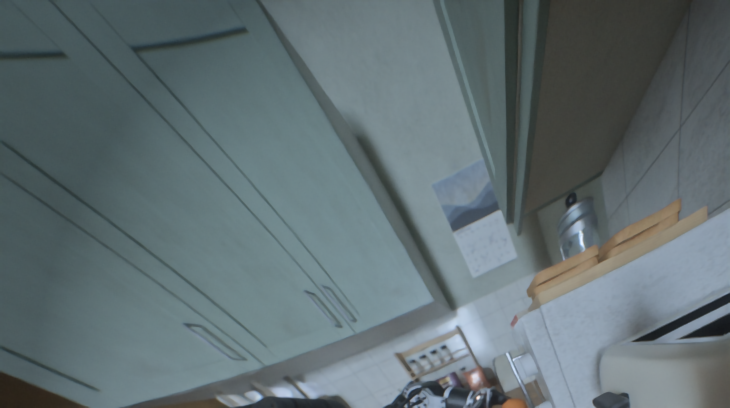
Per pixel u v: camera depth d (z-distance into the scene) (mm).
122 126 723
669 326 217
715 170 373
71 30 681
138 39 685
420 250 1099
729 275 280
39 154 735
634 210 533
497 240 1124
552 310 260
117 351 871
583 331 275
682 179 418
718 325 164
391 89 942
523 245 1155
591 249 285
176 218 775
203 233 787
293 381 1170
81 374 887
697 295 282
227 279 826
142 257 792
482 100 429
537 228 1139
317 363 1128
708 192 388
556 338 273
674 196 439
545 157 438
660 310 281
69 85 706
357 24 901
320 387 1251
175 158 735
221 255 806
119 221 773
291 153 748
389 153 986
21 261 793
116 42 686
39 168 741
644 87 431
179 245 793
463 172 1025
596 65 349
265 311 863
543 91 336
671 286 273
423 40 923
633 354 174
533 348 275
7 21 679
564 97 359
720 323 164
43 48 687
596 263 295
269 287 841
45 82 705
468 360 1316
